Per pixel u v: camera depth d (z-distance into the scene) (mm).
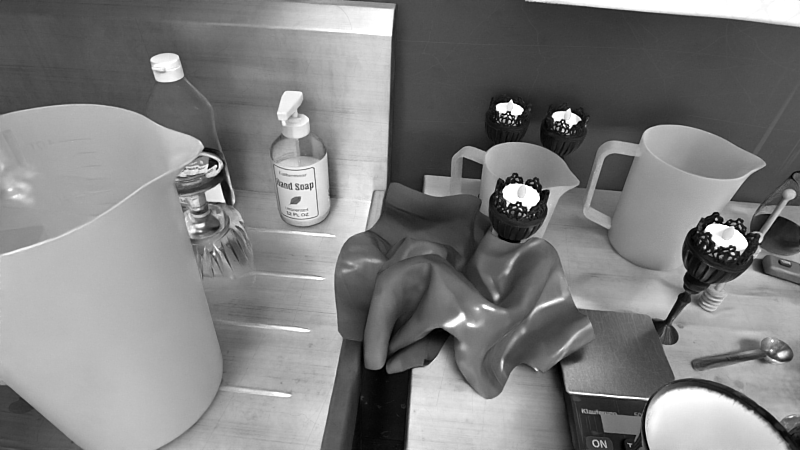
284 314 508
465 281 404
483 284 456
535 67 572
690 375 446
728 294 529
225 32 523
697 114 593
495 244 441
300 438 406
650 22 526
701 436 289
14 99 602
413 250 465
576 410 394
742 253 378
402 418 1184
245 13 520
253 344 477
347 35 515
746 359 451
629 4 391
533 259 448
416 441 387
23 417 406
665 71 561
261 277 547
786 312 511
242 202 651
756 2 384
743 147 618
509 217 418
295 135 543
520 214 420
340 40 520
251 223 618
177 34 529
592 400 401
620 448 373
